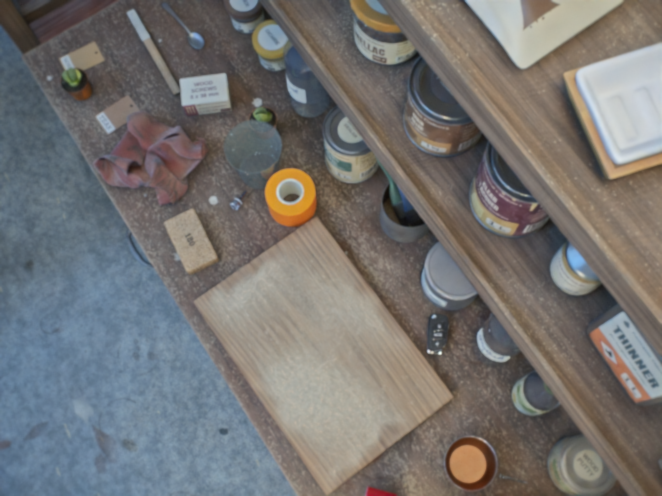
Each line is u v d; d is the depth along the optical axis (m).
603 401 0.948
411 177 1.033
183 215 1.496
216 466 2.161
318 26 1.099
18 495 2.141
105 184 1.546
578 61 0.700
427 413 1.398
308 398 1.406
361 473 1.386
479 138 1.046
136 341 2.262
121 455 2.171
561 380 0.944
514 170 0.697
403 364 1.423
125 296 2.301
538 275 0.994
